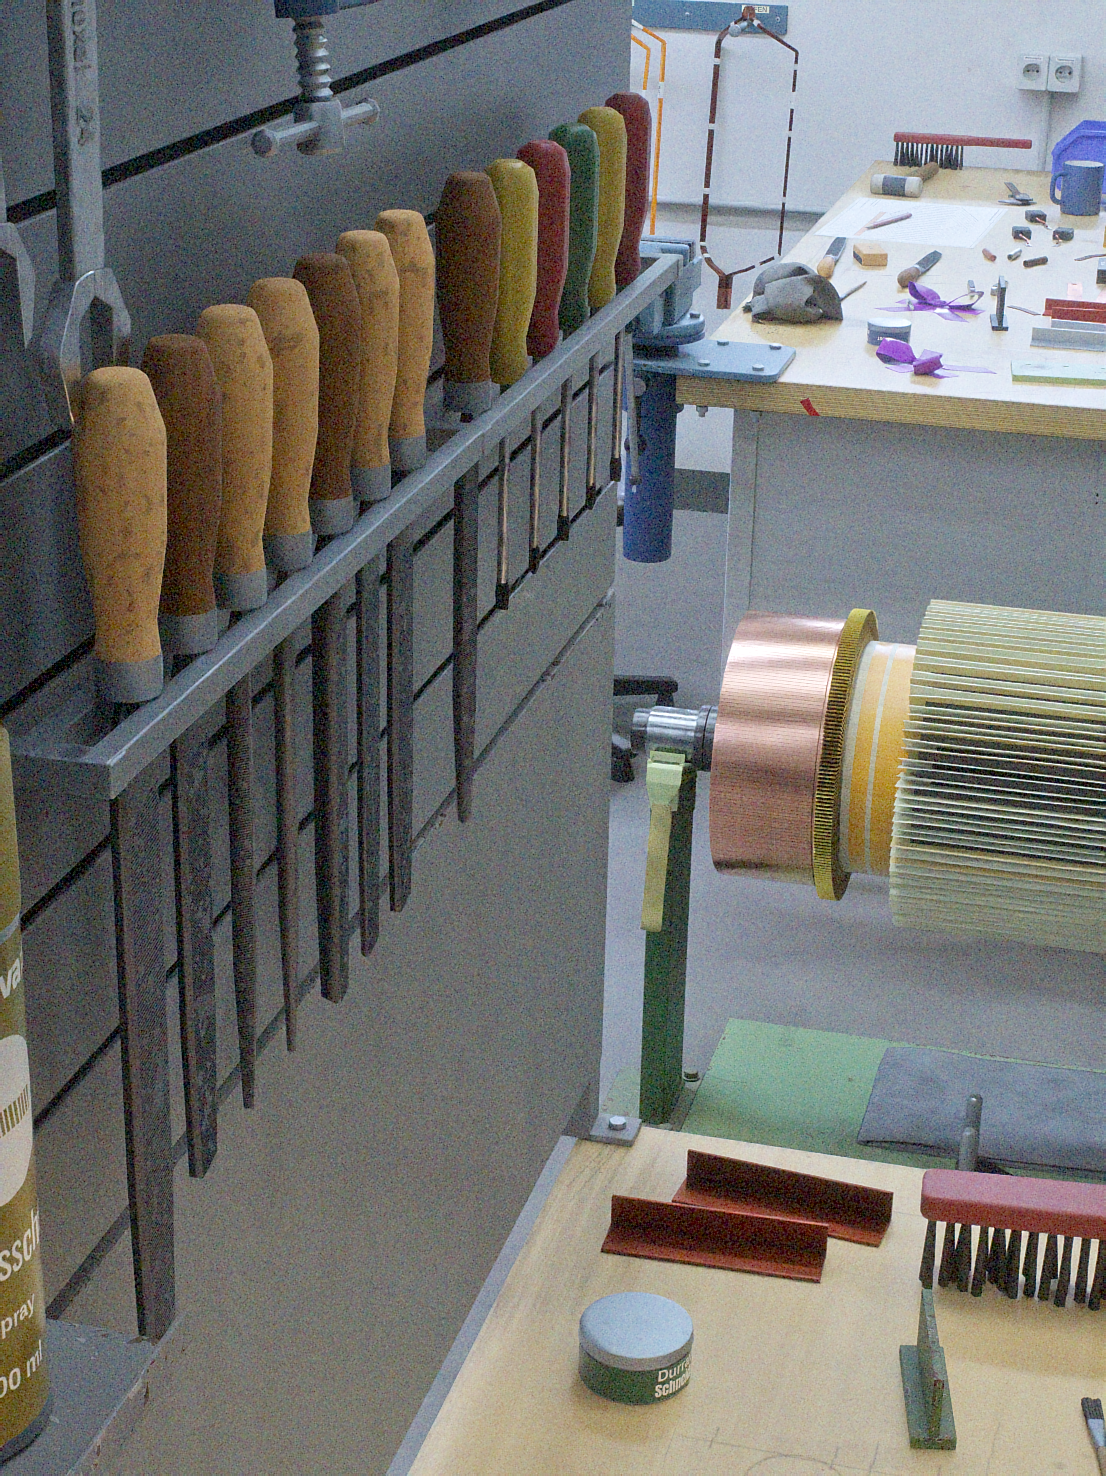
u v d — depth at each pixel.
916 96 5.603
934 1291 1.615
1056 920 2.929
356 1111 1.233
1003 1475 1.448
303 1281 1.183
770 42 5.642
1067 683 2.892
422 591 1.243
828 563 4.013
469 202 1.112
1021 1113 3.289
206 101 0.916
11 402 0.795
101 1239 0.957
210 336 0.861
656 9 5.672
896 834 2.915
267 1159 1.113
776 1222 1.648
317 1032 1.161
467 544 1.177
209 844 0.900
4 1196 0.662
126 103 0.851
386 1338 1.331
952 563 3.962
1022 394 3.718
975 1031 3.724
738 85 5.693
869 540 3.983
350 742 1.161
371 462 1.016
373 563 1.043
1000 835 2.890
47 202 0.865
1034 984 3.864
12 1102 0.658
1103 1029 3.737
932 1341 1.484
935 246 4.715
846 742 2.961
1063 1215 1.574
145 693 0.815
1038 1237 1.589
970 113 5.586
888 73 5.601
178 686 0.831
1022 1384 1.527
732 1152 1.765
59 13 0.737
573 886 1.635
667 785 3.105
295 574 0.938
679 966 3.266
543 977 1.583
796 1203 1.701
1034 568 3.931
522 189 1.171
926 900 2.965
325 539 0.988
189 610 0.850
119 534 0.790
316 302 0.944
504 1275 3.125
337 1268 1.232
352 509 0.988
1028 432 3.694
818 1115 3.287
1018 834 2.872
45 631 0.837
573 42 1.399
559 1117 1.673
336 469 0.972
